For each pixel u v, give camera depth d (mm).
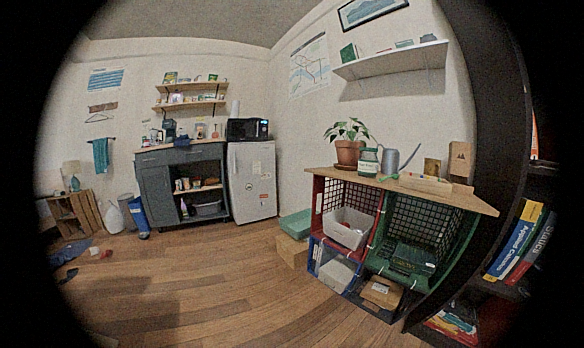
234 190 1155
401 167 433
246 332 256
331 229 593
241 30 860
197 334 163
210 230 1092
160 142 785
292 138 1261
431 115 330
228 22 646
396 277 277
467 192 148
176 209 868
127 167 643
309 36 784
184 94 977
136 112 590
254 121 1246
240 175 1171
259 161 1265
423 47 154
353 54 444
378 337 185
